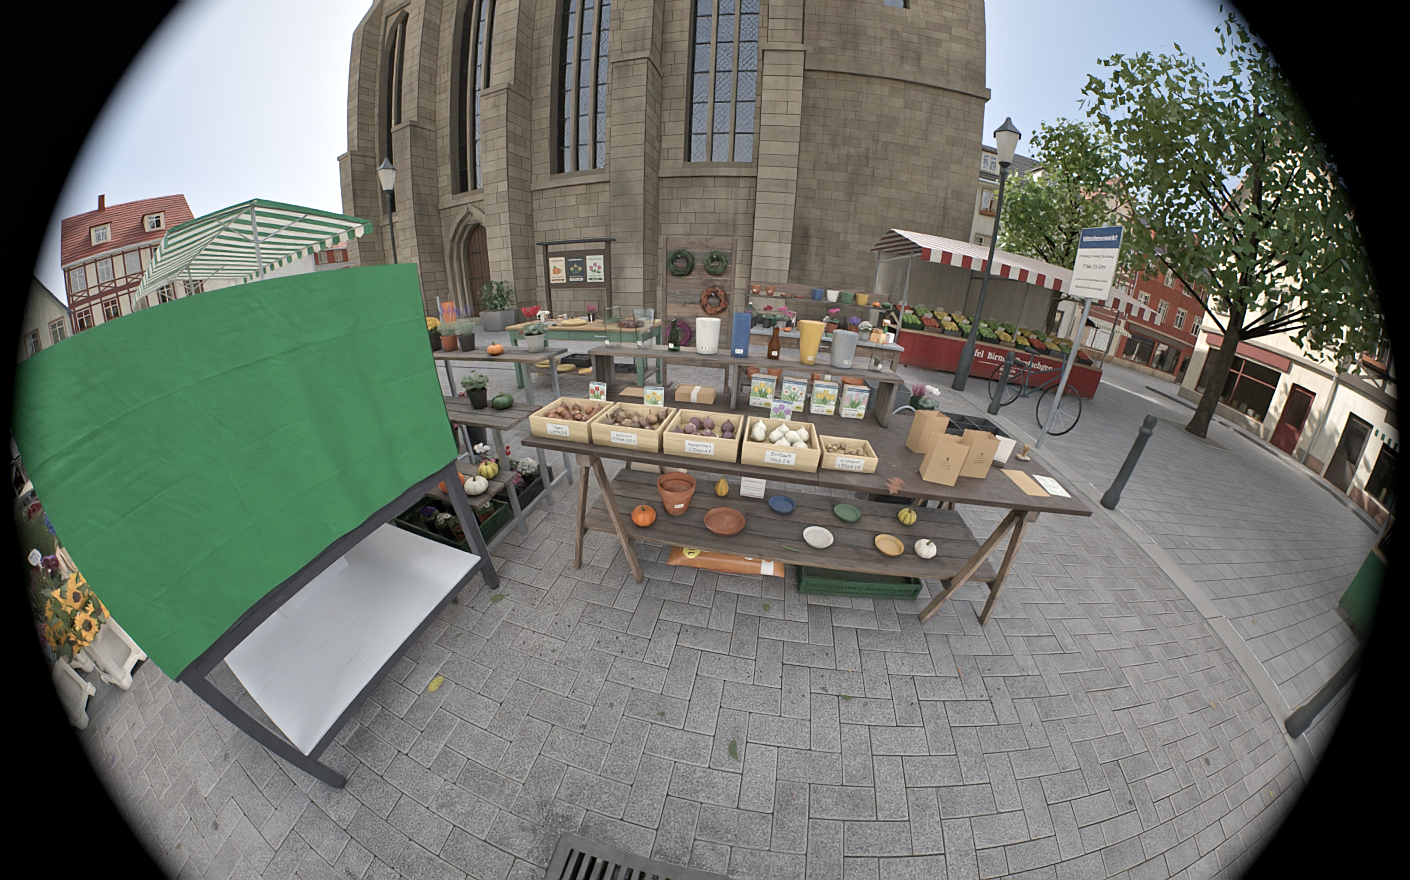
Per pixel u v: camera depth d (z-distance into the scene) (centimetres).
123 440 21.3
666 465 117.7
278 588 55.6
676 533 155.0
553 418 124.6
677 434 116.8
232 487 45.4
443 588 118.7
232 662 63.4
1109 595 138.5
